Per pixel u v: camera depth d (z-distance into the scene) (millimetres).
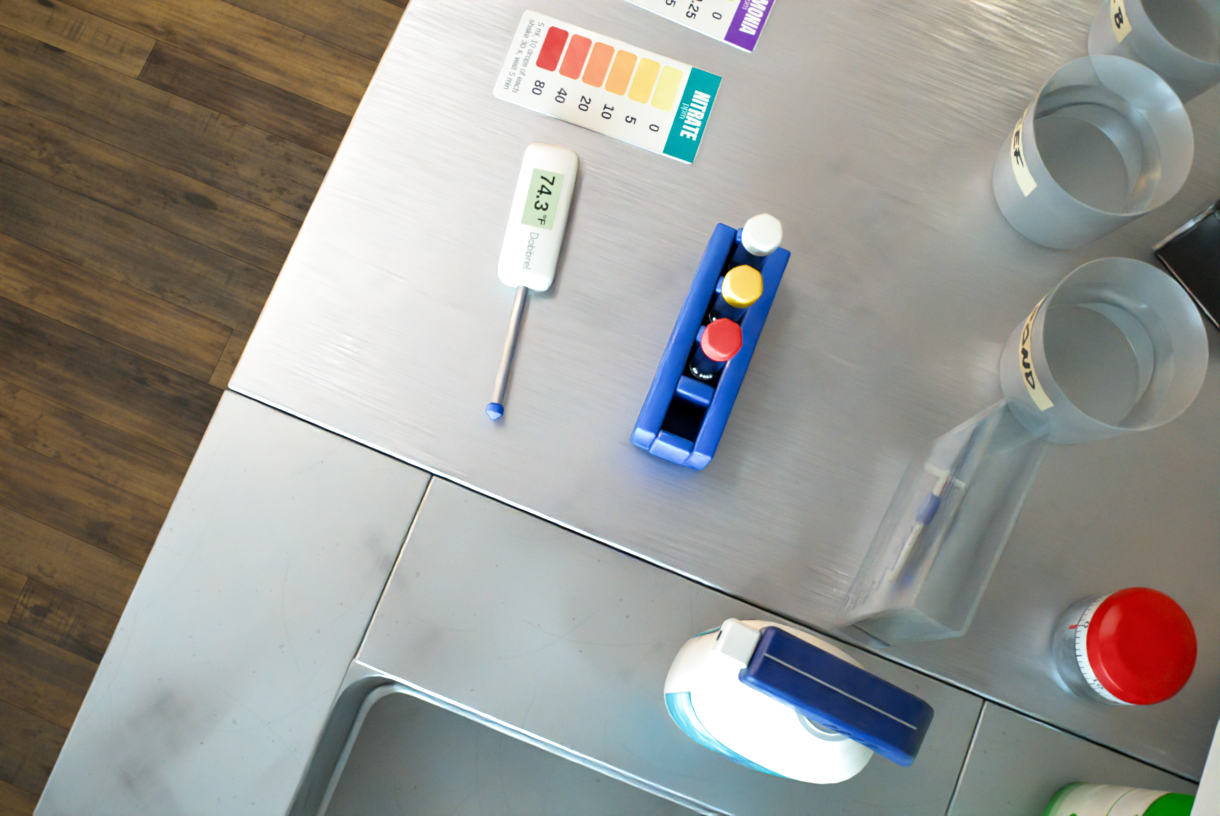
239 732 767
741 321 797
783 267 801
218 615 779
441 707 951
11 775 1603
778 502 813
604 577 798
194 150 1772
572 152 832
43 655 1633
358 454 803
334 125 1791
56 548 1660
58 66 1784
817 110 865
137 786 757
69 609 1646
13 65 1780
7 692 1622
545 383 818
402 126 845
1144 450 834
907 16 883
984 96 875
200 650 775
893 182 859
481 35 861
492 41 860
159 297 1731
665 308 832
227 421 802
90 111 1774
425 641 784
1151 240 862
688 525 807
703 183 850
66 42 1791
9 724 1614
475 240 833
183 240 1747
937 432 828
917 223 854
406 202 835
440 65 855
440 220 834
